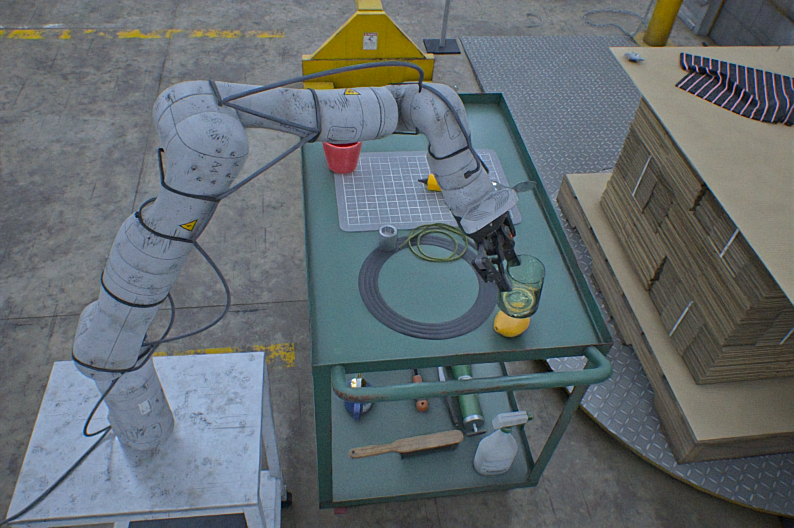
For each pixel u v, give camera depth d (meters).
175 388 1.241
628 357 2.200
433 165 0.910
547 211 1.590
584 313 1.375
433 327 1.321
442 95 0.826
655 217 2.150
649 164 2.160
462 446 1.846
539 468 1.699
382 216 1.539
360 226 1.510
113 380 0.992
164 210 0.738
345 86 3.319
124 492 1.097
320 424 1.369
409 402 1.933
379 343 1.285
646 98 2.009
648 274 2.188
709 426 1.869
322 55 3.173
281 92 0.768
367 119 0.801
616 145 3.066
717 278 1.826
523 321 1.283
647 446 1.972
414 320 1.331
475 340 1.306
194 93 0.700
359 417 1.888
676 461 1.941
